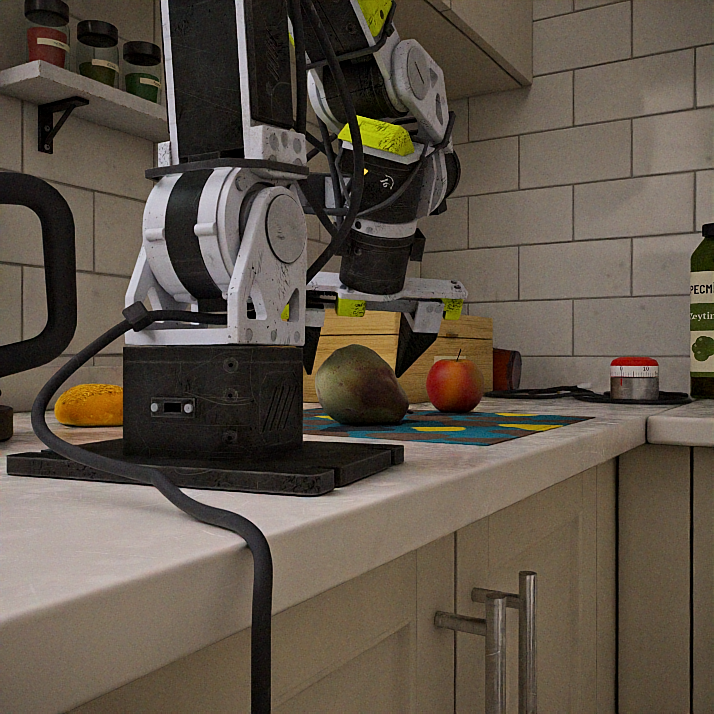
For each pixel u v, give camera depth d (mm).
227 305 429
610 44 1379
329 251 465
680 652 851
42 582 215
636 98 1357
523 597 510
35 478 399
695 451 843
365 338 1019
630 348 1361
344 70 572
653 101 1342
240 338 392
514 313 1468
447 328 1134
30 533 275
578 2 1408
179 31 434
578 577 767
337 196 613
